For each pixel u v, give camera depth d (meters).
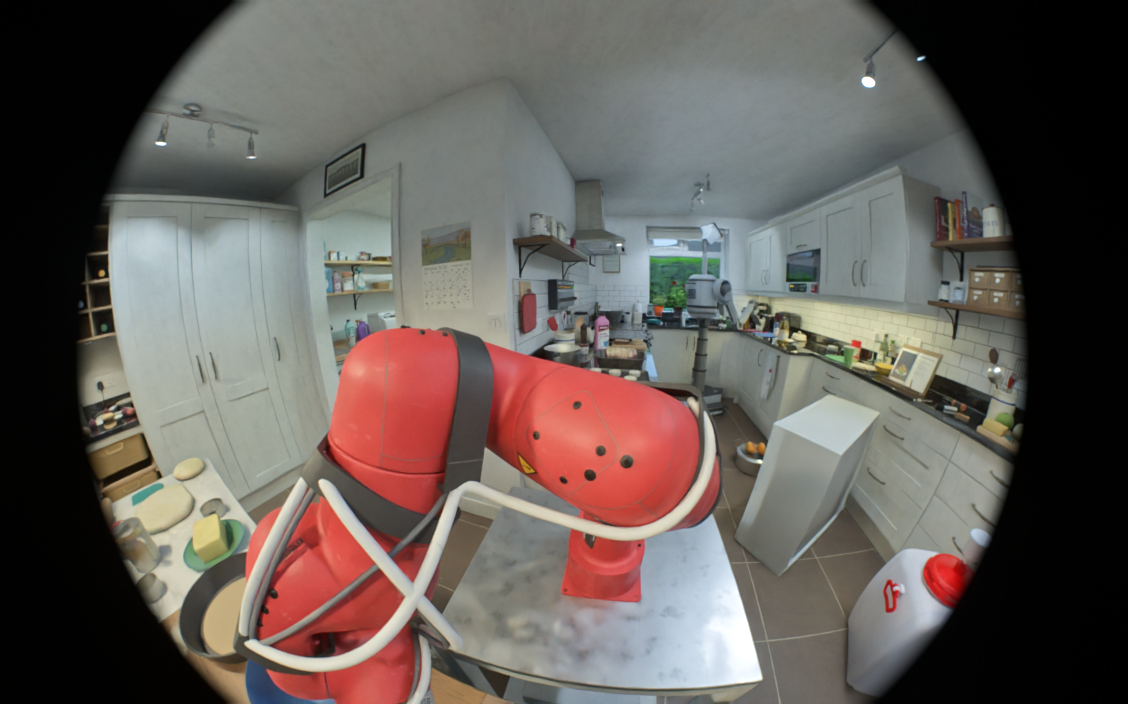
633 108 1.189
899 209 0.756
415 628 0.144
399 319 1.383
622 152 1.749
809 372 1.793
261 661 0.055
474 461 0.136
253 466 1.259
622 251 2.536
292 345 1.615
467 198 1.135
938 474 0.526
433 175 1.153
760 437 2.226
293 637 0.070
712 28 0.551
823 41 0.402
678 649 0.245
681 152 1.644
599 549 0.344
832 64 0.482
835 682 0.339
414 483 0.118
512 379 0.166
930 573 0.281
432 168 1.146
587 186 2.368
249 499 1.204
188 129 0.477
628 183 2.380
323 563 0.095
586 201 2.407
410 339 0.130
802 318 2.359
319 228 1.597
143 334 0.605
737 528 1.293
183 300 0.824
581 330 1.955
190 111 0.393
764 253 2.624
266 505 1.291
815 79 0.605
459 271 1.222
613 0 0.511
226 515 0.336
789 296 2.177
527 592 0.362
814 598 0.724
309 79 0.633
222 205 0.947
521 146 1.189
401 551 0.114
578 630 0.295
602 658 0.250
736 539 1.209
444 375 0.130
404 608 0.085
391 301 3.240
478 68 0.862
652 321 3.299
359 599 0.097
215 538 0.240
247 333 1.266
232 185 1.136
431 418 0.122
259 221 1.225
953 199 0.503
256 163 1.044
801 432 0.941
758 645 0.629
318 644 0.093
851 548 0.881
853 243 1.199
